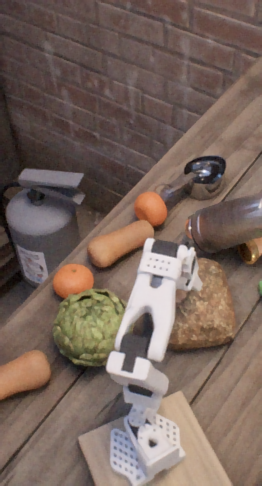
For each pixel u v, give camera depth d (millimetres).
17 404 979
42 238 1765
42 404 978
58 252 1828
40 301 1108
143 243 1162
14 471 909
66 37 2053
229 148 1366
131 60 1943
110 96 2112
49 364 998
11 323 1079
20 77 2342
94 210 2620
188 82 1864
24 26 2138
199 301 1001
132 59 1938
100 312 978
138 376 726
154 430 859
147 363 730
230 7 1611
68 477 902
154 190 1201
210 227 1093
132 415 866
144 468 849
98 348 959
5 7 2136
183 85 1884
